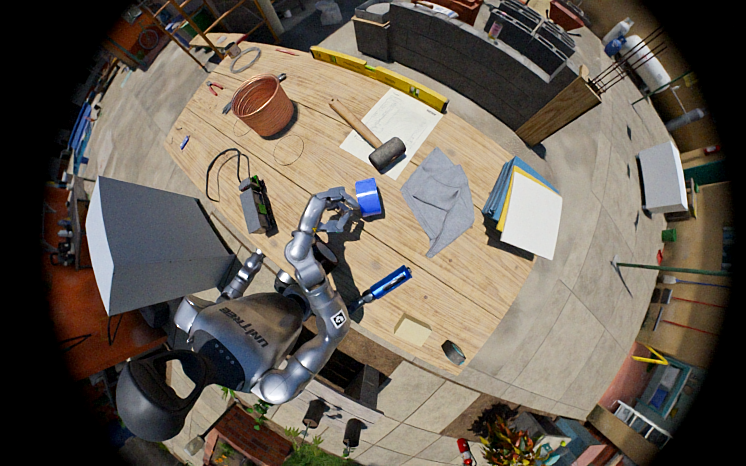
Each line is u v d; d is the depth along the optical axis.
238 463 0.932
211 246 1.150
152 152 1.391
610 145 1.389
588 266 1.357
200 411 1.308
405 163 0.508
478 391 1.334
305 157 0.509
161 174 1.382
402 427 1.321
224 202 0.506
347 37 1.410
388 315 0.499
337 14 1.285
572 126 1.390
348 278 0.502
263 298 0.428
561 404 1.318
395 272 0.468
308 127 0.511
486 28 0.865
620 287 1.350
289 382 0.257
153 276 0.627
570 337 1.341
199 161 0.510
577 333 1.341
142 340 0.981
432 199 0.492
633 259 1.356
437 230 0.495
